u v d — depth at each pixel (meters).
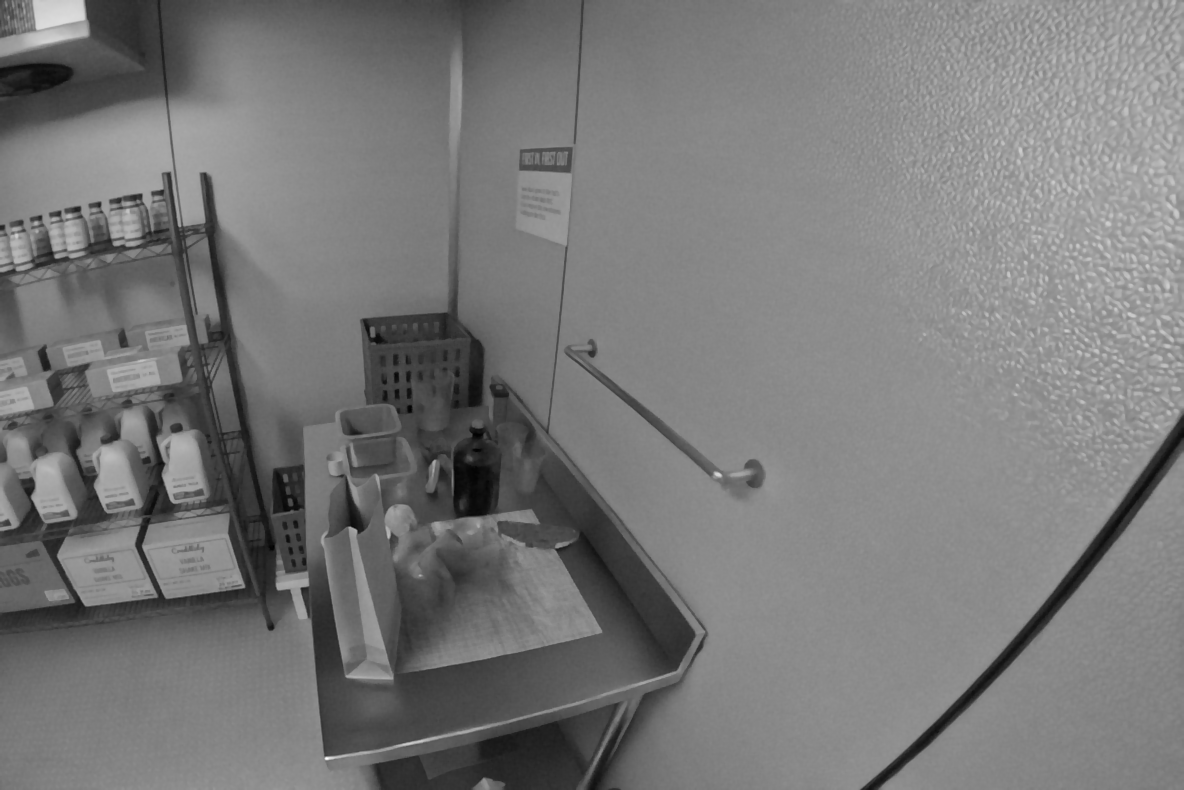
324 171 1.548
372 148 1.543
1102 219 0.193
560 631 0.880
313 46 1.293
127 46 0.980
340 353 1.950
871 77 0.328
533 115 1.035
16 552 1.533
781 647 0.601
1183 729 0.179
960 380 0.333
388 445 1.286
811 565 0.543
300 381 1.970
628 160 0.751
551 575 0.996
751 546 0.647
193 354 1.288
